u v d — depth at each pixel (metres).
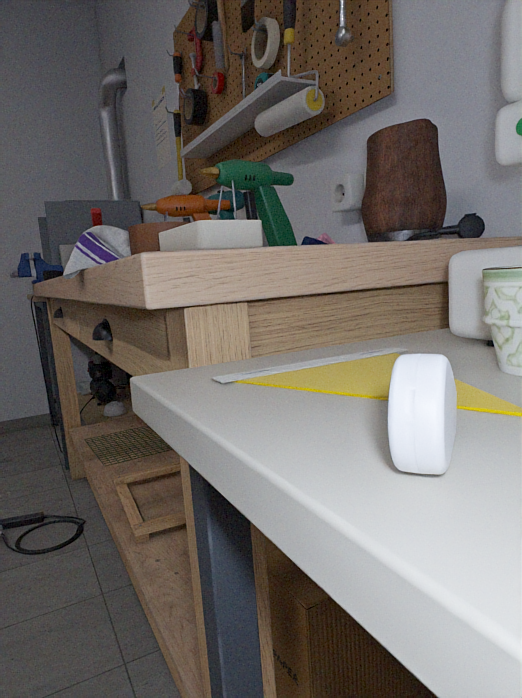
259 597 0.556
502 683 0.099
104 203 2.591
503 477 0.167
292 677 0.633
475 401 0.252
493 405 0.243
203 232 0.480
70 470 2.270
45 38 2.963
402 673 0.671
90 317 1.120
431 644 0.116
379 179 0.743
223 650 0.385
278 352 0.558
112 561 1.571
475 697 0.106
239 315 0.506
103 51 3.023
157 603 0.971
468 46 0.807
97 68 3.113
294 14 1.101
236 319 0.505
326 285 0.509
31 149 2.994
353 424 0.235
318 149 1.208
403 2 0.914
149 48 2.242
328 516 0.151
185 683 0.774
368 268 0.532
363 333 0.612
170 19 1.964
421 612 0.117
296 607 0.598
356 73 1.020
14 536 1.775
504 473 0.170
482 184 0.819
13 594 1.436
